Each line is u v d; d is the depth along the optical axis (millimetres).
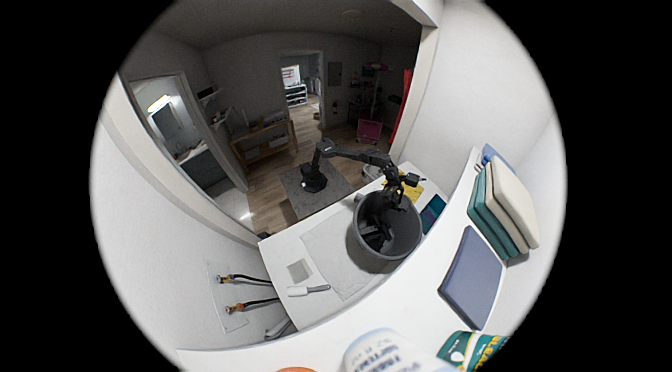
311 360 82
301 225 748
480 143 465
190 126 1434
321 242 681
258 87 1802
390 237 662
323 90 2547
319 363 78
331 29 1336
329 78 2341
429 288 149
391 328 112
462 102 465
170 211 257
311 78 5865
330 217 781
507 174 155
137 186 123
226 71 1261
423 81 600
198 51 661
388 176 426
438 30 265
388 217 708
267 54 1428
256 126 2038
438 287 143
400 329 110
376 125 2420
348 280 544
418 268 180
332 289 516
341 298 483
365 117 2478
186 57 446
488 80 232
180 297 128
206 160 1683
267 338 277
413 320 116
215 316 195
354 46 1940
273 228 1626
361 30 1278
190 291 178
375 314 137
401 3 177
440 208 717
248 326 286
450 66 393
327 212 805
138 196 122
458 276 132
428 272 170
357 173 2269
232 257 549
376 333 103
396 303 144
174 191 279
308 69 6429
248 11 396
